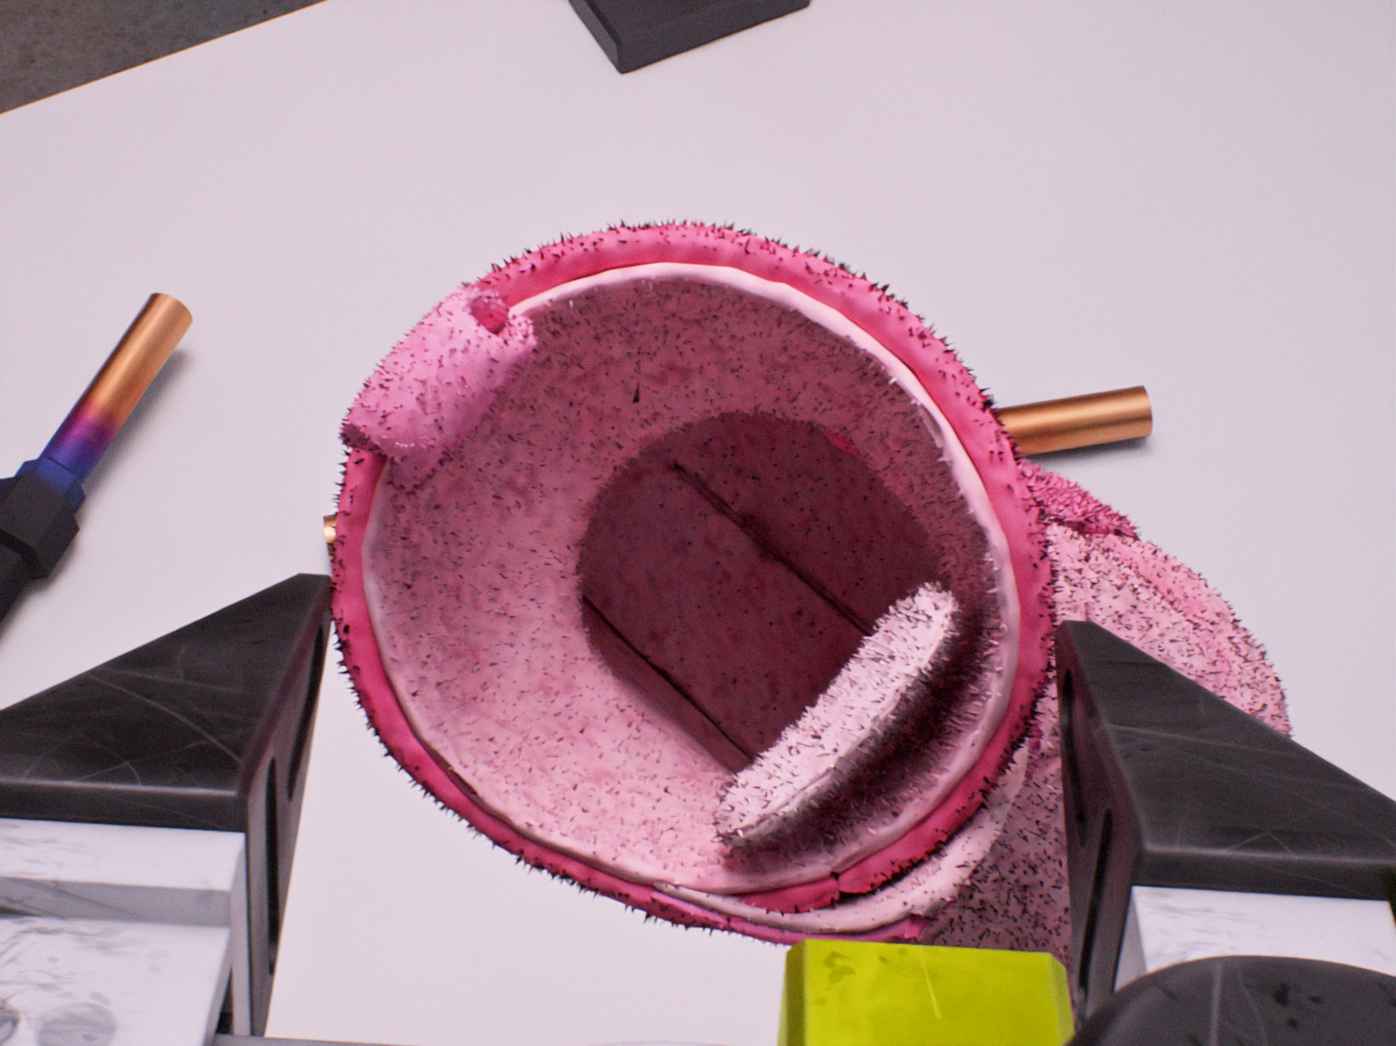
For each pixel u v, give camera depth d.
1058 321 0.724
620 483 0.358
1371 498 0.685
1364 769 0.637
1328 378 0.709
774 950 0.614
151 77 0.791
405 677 0.293
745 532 0.359
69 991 0.235
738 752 0.364
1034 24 0.793
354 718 0.655
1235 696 0.352
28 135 0.778
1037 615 0.278
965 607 0.303
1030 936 0.349
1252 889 0.250
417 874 0.629
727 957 0.613
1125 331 0.721
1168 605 0.346
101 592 0.680
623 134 0.771
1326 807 0.257
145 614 0.676
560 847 0.294
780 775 0.285
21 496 0.670
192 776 0.248
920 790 0.290
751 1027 0.602
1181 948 0.243
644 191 0.757
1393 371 0.710
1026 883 0.342
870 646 0.290
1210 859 0.248
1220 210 0.746
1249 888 0.250
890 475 0.313
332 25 0.802
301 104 0.782
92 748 0.252
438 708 0.298
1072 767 0.291
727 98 0.778
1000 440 0.275
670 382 0.311
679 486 0.358
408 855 0.632
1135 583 0.342
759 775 0.289
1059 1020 0.226
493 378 0.270
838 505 0.359
